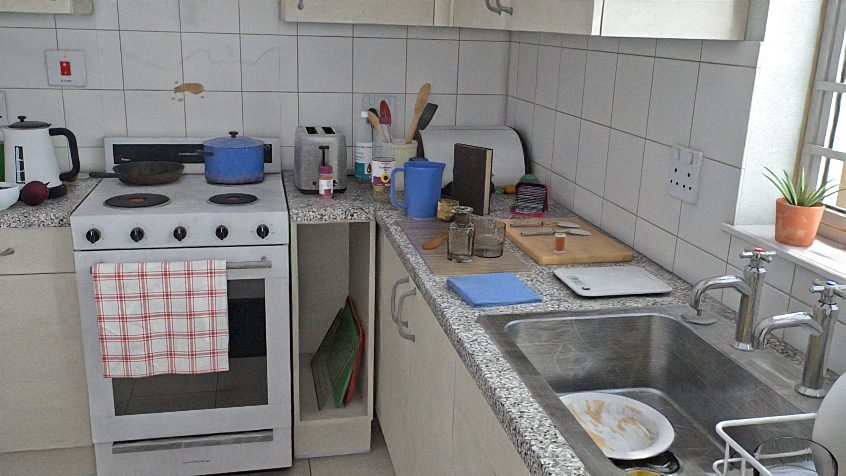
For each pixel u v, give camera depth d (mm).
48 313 2251
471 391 1439
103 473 2362
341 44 2772
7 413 2308
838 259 1362
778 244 1445
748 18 1520
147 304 2164
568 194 2400
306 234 2930
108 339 2169
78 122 2655
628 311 1552
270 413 2415
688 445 1370
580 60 2283
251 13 2677
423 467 1893
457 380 1540
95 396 2277
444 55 2864
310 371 2907
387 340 2373
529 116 2719
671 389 1532
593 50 2194
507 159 2678
